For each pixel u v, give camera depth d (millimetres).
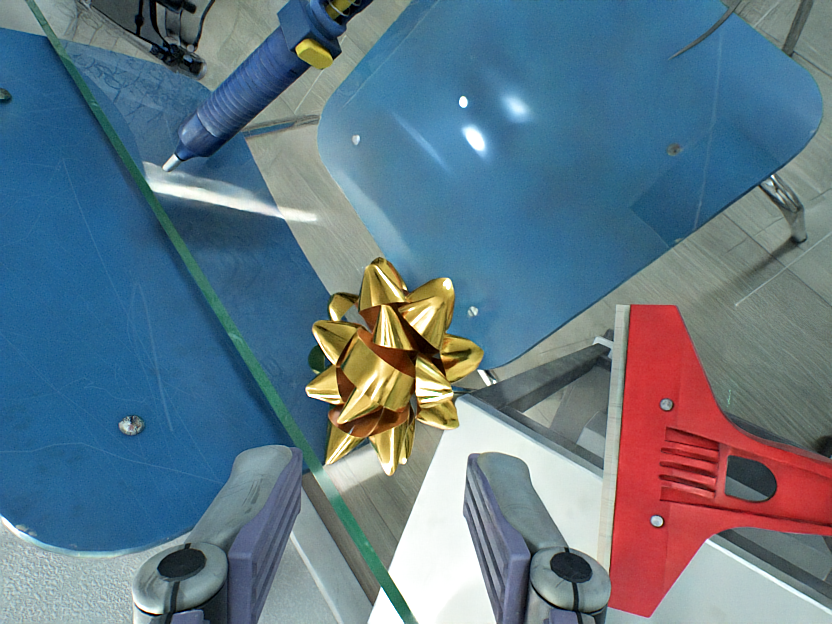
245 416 309
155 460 265
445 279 194
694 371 151
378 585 1121
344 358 195
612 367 162
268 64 226
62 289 304
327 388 202
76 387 272
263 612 969
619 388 161
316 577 1086
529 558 77
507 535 82
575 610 67
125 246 346
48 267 307
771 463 142
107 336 300
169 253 363
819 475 135
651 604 157
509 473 101
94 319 303
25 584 759
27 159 340
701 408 150
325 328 198
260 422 311
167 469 265
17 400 253
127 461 258
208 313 350
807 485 137
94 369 283
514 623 79
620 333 160
